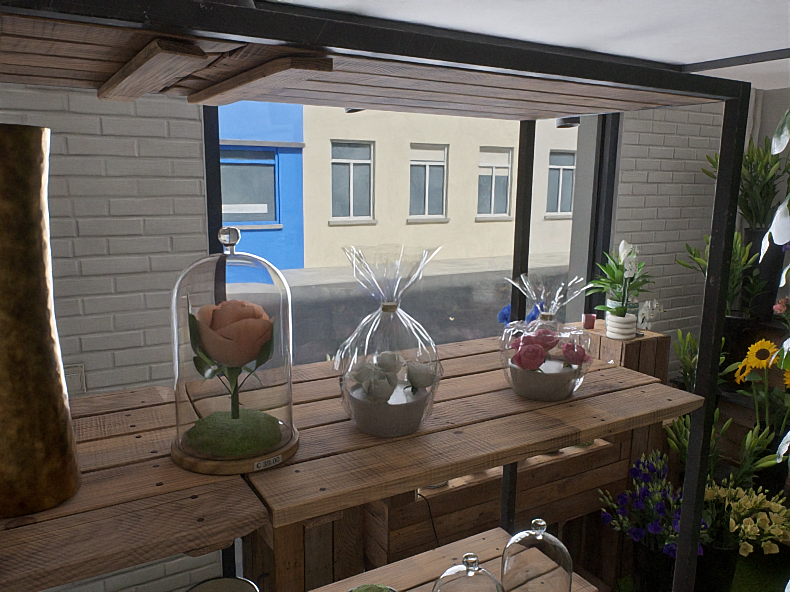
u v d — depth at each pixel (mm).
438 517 2250
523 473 2429
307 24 482
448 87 696
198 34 458
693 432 857
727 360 3406
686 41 2433
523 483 2438
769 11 1994
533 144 1092
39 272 513
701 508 874
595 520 2907
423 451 659
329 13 2057
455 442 683
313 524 567
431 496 2222
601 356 2849
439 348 1061
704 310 828
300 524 2106
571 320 3613
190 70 610
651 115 3295
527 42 2478
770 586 2960
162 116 2105
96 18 415
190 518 525
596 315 3376
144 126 2082
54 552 476
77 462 565
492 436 700
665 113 3347
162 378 2253
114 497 557
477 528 2355
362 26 505
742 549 2422
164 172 2140
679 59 2791
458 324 8215
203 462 600
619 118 3214
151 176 2123
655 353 2841
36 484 523
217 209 2272
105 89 677
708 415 844
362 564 2262
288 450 634
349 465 625
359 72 610
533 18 2117
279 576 2099
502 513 1226
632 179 3302
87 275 2074
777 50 2560
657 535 2563
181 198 2183
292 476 600
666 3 1919
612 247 3322
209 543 515
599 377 915
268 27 468
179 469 612
